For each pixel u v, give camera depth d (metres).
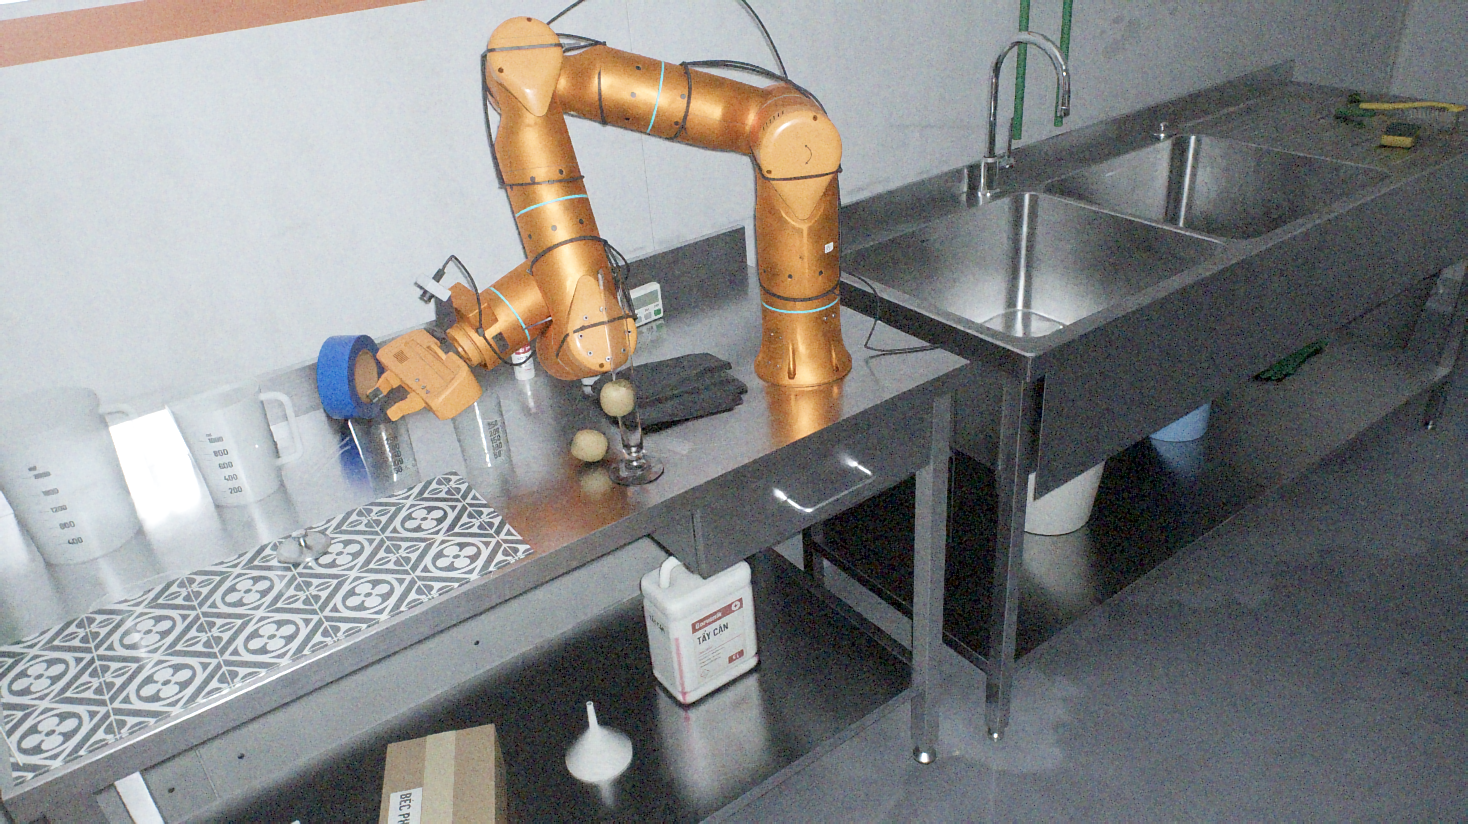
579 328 1.405
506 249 1.873
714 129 1.533
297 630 1.223
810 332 1.627
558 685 2.053
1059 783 2.060
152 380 1.604
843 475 1.625
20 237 1.437
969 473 2.666
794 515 1.591
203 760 1.882
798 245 1.556
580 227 1.425
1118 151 2.601
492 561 1.312
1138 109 2.697
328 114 1.614
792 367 1.658
